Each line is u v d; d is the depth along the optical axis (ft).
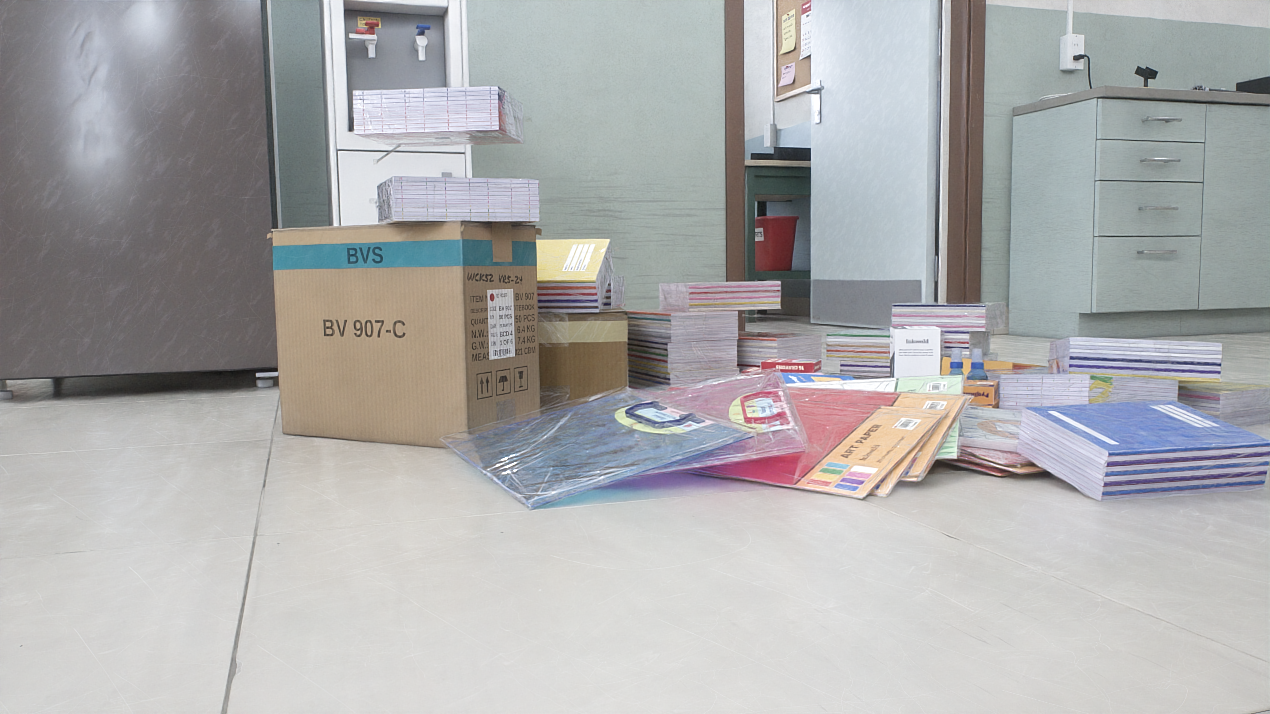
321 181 9.237
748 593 2.457
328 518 3.286
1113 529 3.002
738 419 4.026
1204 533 2.942
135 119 6.617
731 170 10.479
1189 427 3.577
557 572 2.654
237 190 6.894
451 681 1.951
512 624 2.264
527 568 2.694
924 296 12.010
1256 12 12.592
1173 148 10.584
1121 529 3.001
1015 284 11.586
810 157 15.401
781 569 2.650
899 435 3.834
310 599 2.461
